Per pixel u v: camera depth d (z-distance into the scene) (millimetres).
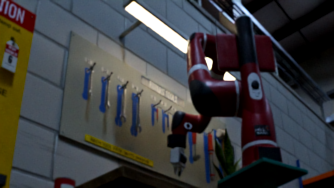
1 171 1493
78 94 1950
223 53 1567
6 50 1657
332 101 11741
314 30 11932
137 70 2376
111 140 2029
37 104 1752
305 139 4354
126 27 2439
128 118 2182
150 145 2255
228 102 1486
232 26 5449
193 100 1517
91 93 1962
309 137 4484
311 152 4384
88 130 1929
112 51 2268
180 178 2374
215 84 1503
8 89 1631
